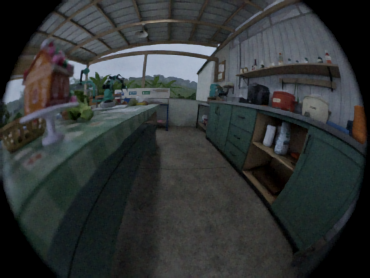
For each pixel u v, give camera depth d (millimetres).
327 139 210
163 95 3017
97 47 1694
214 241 513
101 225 225
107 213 280
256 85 1030
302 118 403
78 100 294
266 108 760
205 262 365
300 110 710
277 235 407
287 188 503
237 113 1267
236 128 1303
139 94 2902
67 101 140
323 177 213
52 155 82
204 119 3023
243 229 570
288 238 322
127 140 959
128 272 233
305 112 465
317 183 251
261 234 479
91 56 2024
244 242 459
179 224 654
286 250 231
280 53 672
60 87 98
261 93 1020
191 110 3323
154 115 1624
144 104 1209
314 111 361
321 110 296
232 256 376
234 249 425
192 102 3230
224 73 2499
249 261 299
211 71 3426
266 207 726
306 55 335
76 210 226
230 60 2114
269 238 416
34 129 109
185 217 718
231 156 1409
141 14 1014
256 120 952
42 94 56
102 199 332
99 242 163
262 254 311
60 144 118
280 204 528
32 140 90
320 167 253
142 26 1440
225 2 644
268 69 930
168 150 1821
